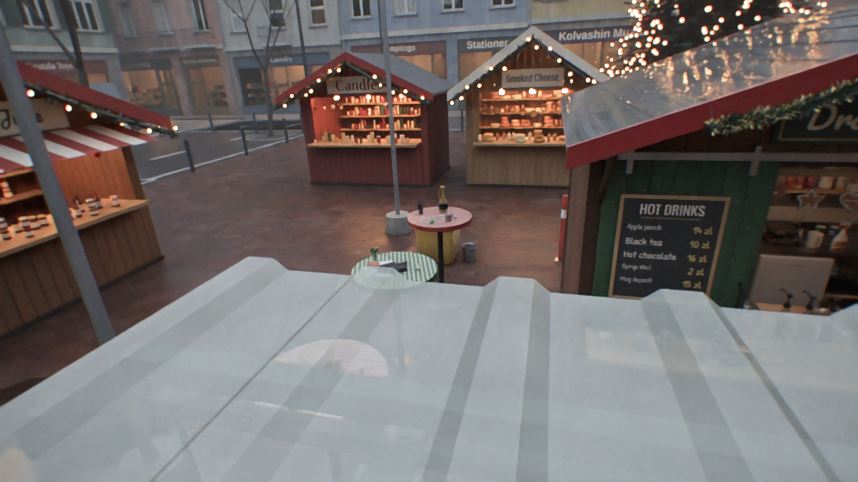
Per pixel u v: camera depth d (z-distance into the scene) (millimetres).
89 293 2354
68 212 2224
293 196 9758
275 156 14480
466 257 6139
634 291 2658
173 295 5595
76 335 4814
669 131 1910
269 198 9696
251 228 7874
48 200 2157
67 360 4389
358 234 7351
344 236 7292
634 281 2635
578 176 3549
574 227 3661
